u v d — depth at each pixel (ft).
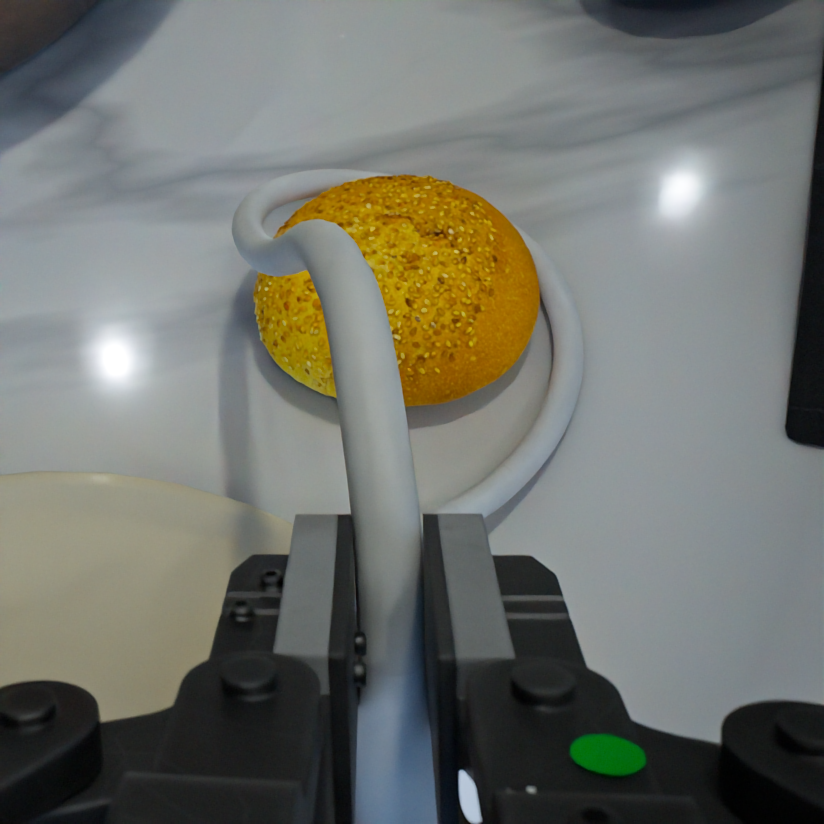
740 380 1.021
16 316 1.200
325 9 1.378
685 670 0.894
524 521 0.983
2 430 1.125
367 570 0.439
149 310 1.175
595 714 0.308
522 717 0.310
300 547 0.432
